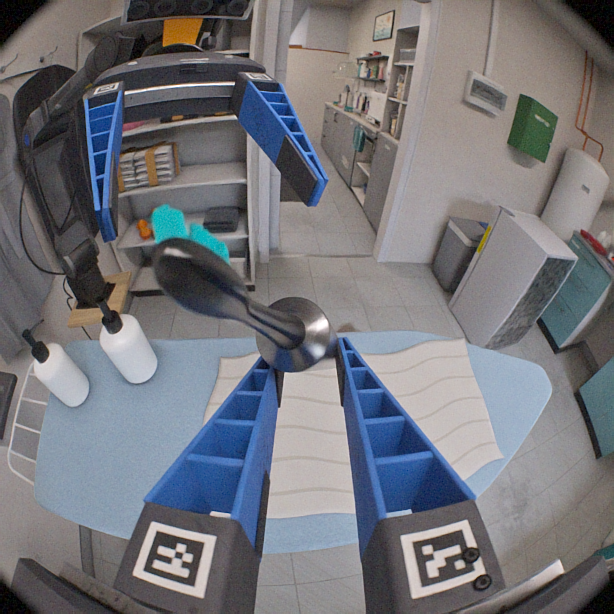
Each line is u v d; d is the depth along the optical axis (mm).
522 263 1175
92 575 526
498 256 1353
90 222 1024
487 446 388
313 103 4091
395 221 1906
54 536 460
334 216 2635
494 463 366
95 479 296
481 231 1749
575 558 508
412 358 512
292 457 377
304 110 4185
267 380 89
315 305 88
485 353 532
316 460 376
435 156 1543
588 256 1228
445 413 436
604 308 1307
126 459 334
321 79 3730
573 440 1145
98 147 70
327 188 3109
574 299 1413
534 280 1134
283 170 105
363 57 2502
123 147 1216
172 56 104
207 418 403
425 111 1301
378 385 84
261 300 1805
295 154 94
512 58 863
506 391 468
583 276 1302
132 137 1188
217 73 117
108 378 422
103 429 357
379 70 2494
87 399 386
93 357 445
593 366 1533
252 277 1705
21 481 435
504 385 477
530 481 1017
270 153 112
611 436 880
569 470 1000
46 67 323
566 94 921
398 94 1674
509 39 742
